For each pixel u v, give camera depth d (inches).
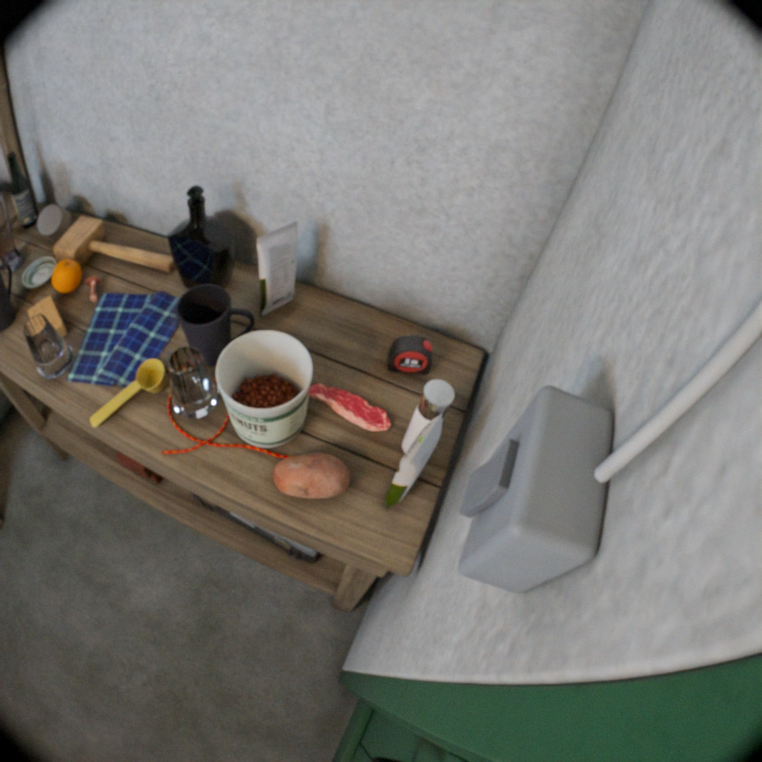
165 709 40.82
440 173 25.12
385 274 32.75
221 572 52.36
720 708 2.68
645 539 5.57
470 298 31.76
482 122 21.68
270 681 45.88
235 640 47.95
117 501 54.32
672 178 8.40
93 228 33.06
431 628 16.03
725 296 5.39
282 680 46.22
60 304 30.89
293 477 24.74
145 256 33.32
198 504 48.20
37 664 38.65
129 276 33.42
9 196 37.60
